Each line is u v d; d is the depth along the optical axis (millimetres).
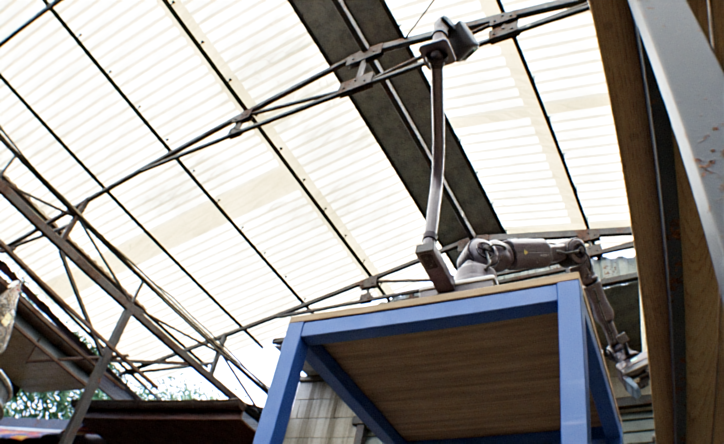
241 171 4336
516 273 4711
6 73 3779
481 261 1392
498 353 1124
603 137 3587
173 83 3877
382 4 3427
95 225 4636
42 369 5279
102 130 4092
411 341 1144
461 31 1282
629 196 759
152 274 4971
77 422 3848
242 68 3818
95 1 3487
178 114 4019
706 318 900
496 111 3750
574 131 3642
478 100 3750
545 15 3134
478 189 4328
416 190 4447
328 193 4469
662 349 976
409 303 1069
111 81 3810
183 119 4059
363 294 4861
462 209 4558
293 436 5492
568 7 2936
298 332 1143
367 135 4156
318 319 1146
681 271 766
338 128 4120
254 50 3749
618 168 3716
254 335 5485
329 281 5070
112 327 5424
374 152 4247
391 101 3905
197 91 3912
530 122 3722
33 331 4850
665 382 1044
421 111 3971
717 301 868
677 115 330
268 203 4520
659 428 1167
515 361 1134
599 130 3566
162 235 4710
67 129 4071
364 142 4208
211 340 5214
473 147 4077
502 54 3417
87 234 4320
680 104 328
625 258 4261
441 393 1266
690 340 946
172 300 4902
